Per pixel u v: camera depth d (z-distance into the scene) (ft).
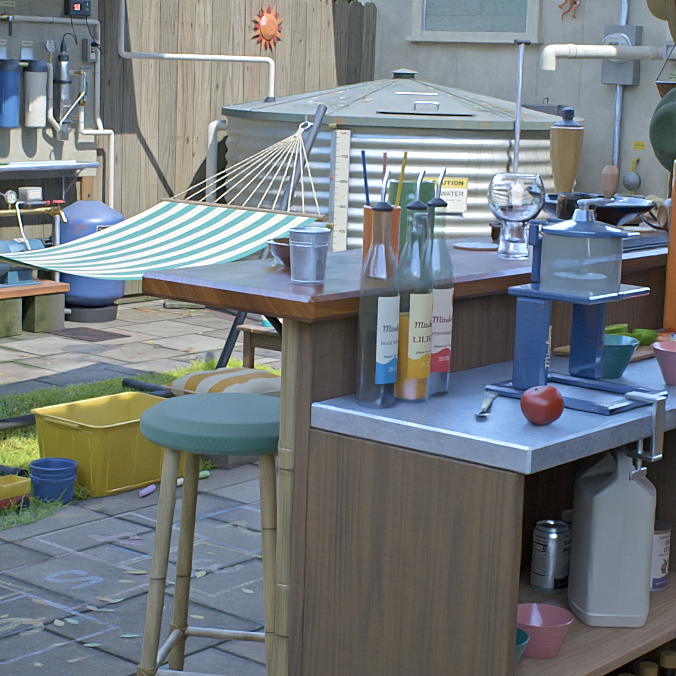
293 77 33.211
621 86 31.252
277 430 9.766
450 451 7.649
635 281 10.629
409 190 9.460
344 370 8.367
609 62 31.242
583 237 8.412
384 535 7.959
